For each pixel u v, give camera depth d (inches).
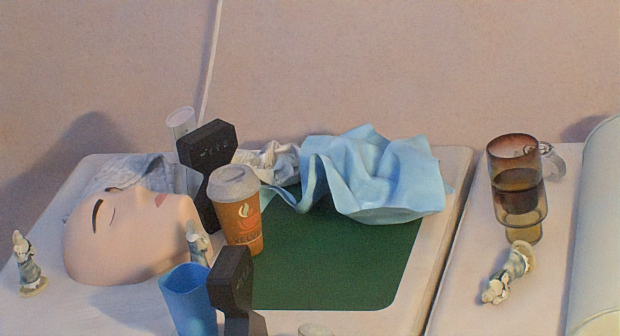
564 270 83.38
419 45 101.33
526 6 98.08
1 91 111.48
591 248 80.14
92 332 85.88
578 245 82.21
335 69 103.77
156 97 108.41
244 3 103.03
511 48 99.78
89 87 109.41
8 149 113.89
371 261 87.25
